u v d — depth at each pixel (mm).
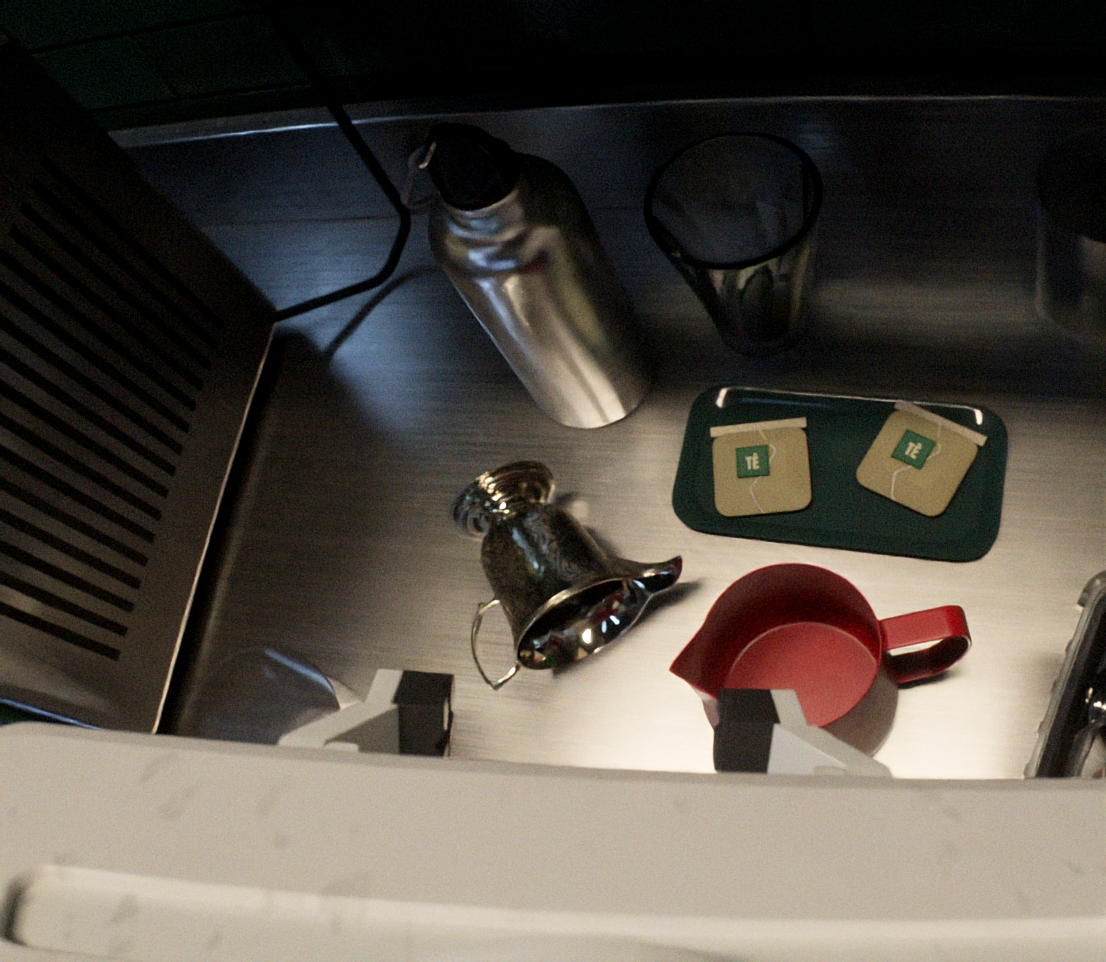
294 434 689
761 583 492
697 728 550
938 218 625
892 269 620
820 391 595
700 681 502
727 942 131
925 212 628
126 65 657
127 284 565
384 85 647
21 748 157
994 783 165
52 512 524
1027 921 132
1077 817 154
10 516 497
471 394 664
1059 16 500
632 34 574
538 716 575
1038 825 153
